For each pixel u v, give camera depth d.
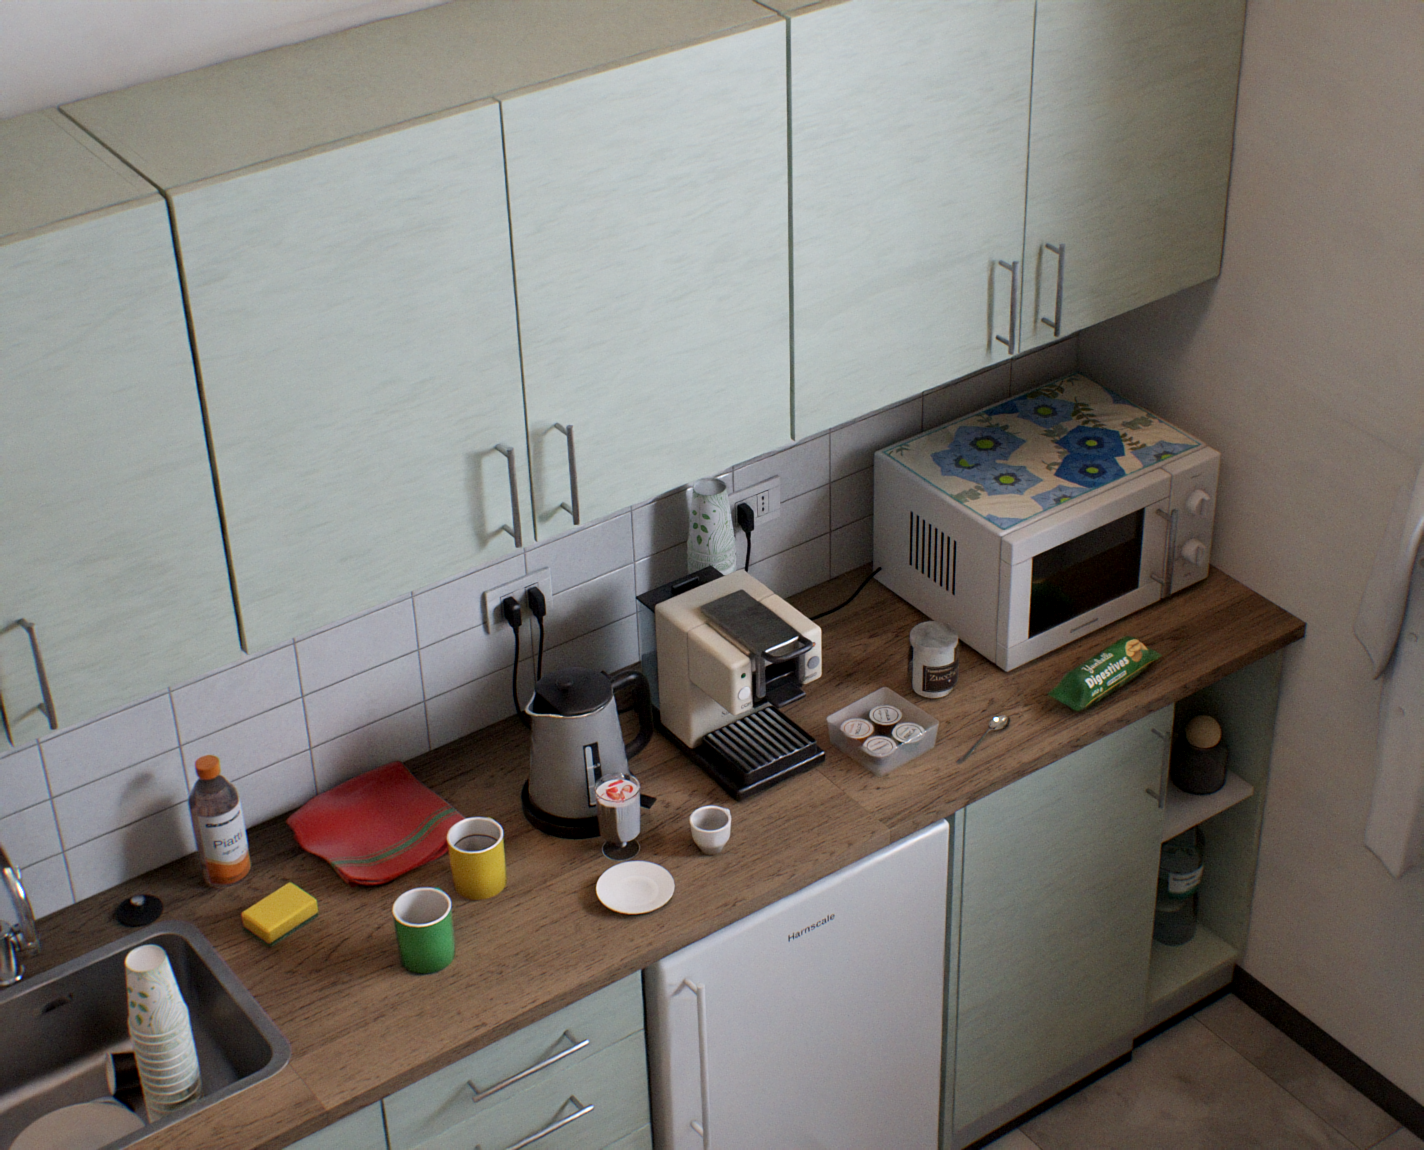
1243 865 4.489
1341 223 3.762
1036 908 4.088
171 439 2.964
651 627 4.072
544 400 3.284
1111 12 3.591
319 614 3.221
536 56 3.140
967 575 4.016
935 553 4.071
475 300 3.141
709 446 3.505
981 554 3.961
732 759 3.819
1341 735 4.176
